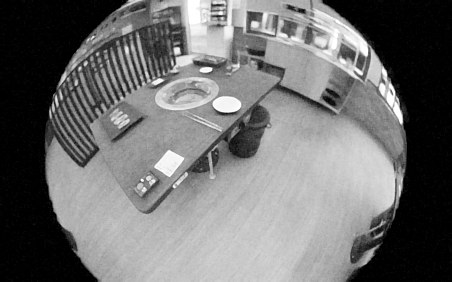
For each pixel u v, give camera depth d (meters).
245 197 1.134
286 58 1.721
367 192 1.080
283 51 1.662
